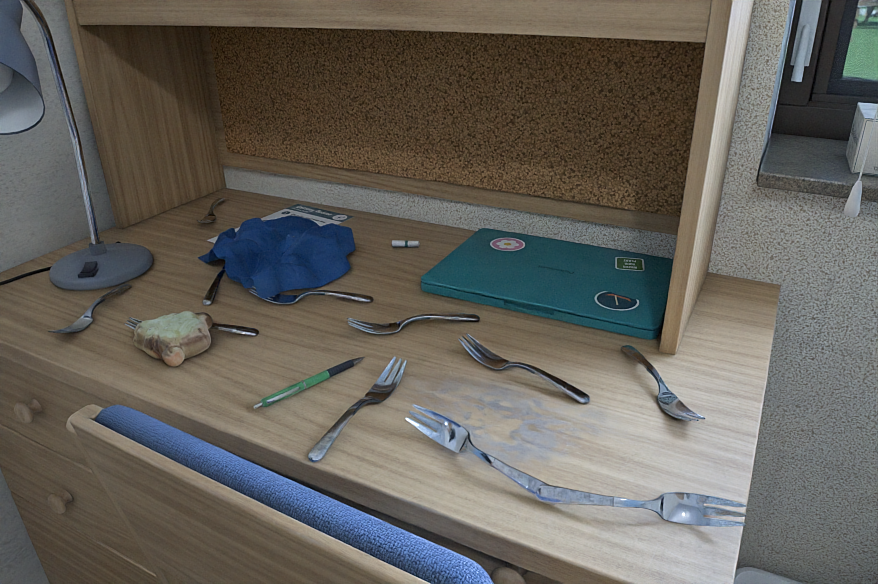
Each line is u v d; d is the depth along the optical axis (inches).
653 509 21.20
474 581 17.04
